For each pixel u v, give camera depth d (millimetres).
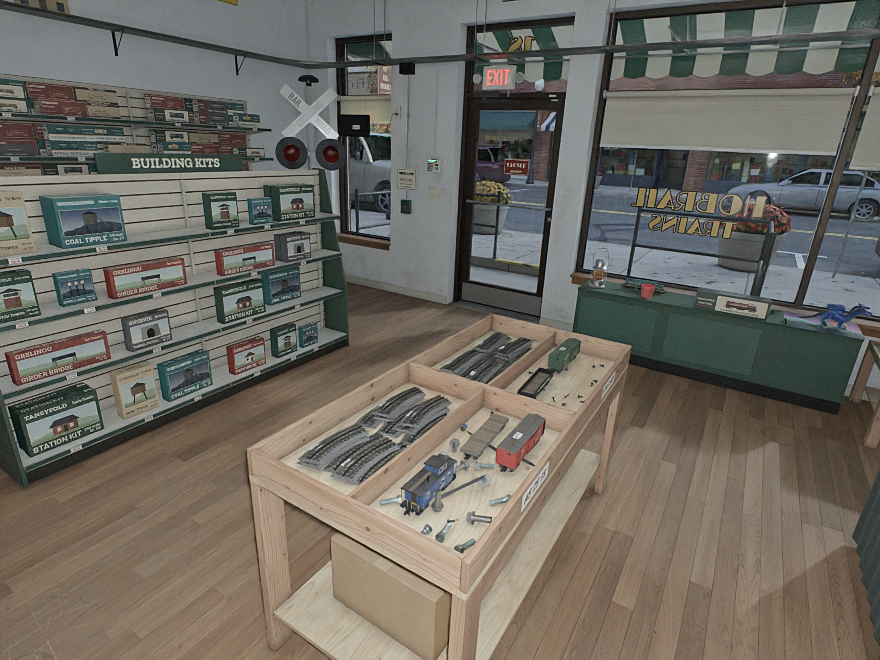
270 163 5555
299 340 3921
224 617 1834
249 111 5198
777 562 2195
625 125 4214
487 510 1387
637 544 2262
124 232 2636
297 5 5411
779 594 2034
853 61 4403
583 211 4615
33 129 3630
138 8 4135
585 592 2004
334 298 4226
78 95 3815
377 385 1928
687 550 2239
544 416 1801
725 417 3401
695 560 2186
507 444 1534
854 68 4412
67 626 1775
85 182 2607
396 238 5697
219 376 3404
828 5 4067
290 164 5425
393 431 1727
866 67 3354
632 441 3069
